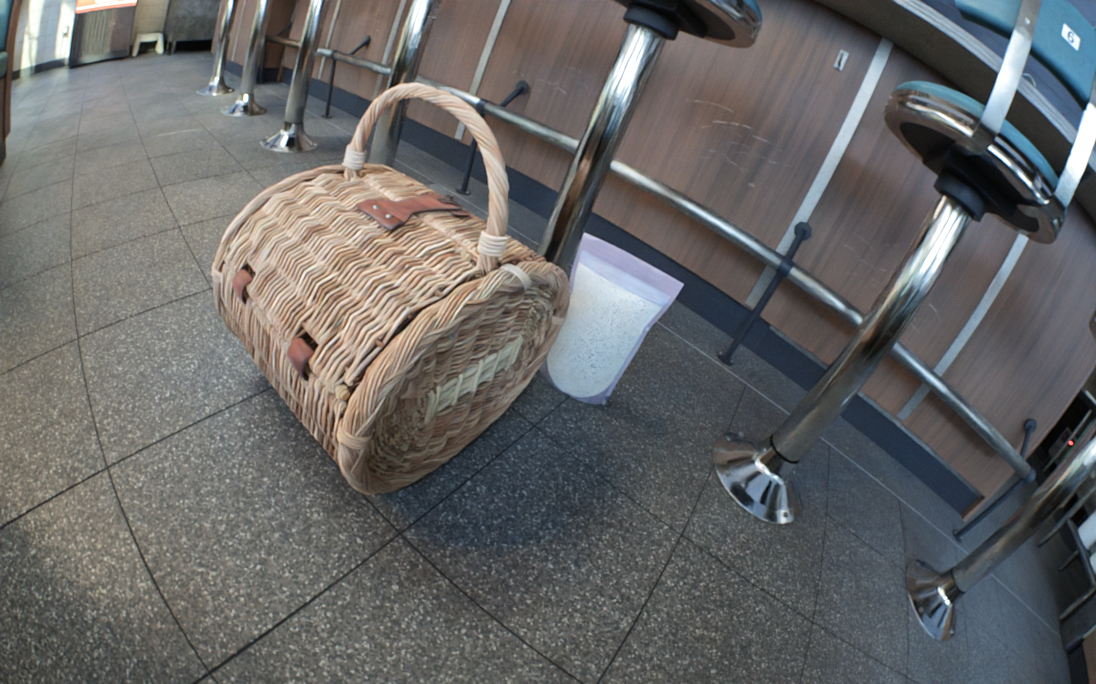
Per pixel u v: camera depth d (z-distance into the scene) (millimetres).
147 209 745
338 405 373
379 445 432
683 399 961
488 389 610
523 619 458
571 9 1197
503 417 724
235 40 2008
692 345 1189
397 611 410
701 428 898
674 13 574
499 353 559
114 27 1766
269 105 1713
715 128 1127
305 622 351
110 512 301
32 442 266
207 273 689
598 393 820
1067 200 250
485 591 472
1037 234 383
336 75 1872
